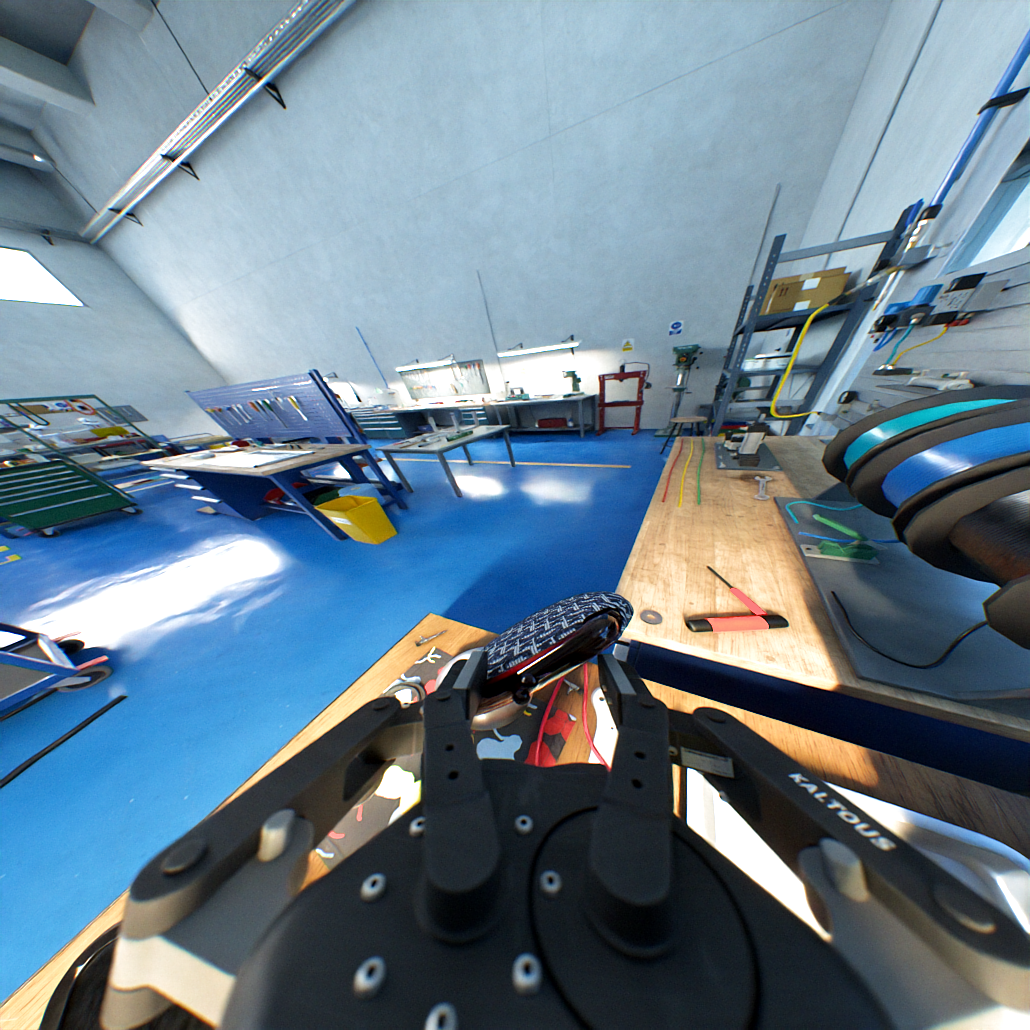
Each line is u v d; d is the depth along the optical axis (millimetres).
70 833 774
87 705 1118
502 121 3047
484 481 3174
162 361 7296
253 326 6394
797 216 2838
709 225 3074
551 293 4012
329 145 3680
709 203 2967
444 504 2668
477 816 56
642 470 3023
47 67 3941
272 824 59
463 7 2639
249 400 2255
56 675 1085
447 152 3357
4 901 673
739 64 2390
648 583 511
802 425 1692
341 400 6789
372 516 1966
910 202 1162
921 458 408
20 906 664
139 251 5974
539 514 2290
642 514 2130
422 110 3186
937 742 400
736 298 3408
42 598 1842
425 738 79
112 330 6595
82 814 809
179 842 56
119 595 1792
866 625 386
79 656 1356
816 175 2639
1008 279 579
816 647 373
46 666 1061
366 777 85
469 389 5617
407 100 3171
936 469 377
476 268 4105
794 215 2840
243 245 5079
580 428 4690
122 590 1841
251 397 2215
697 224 3098
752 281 3263
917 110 1292
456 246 3997
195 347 7658
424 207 3805
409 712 100
